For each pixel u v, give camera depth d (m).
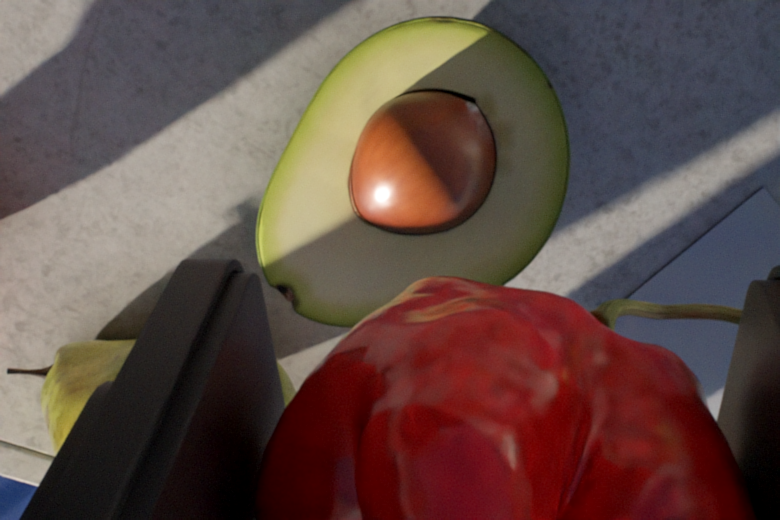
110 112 0.238
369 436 0.063
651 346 0.080
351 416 0.070
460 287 0.082
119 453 0.059
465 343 0.067
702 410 0.074
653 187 0.263
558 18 0.238
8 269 0.255
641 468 0.066
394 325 0.073
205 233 0.256
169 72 0.235
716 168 0.262
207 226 0.255
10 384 0.272
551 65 0.244
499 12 0.236
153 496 0.057
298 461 0.072
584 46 0.242
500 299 0.076
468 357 0.066
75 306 0.262
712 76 0.249
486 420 0.060
